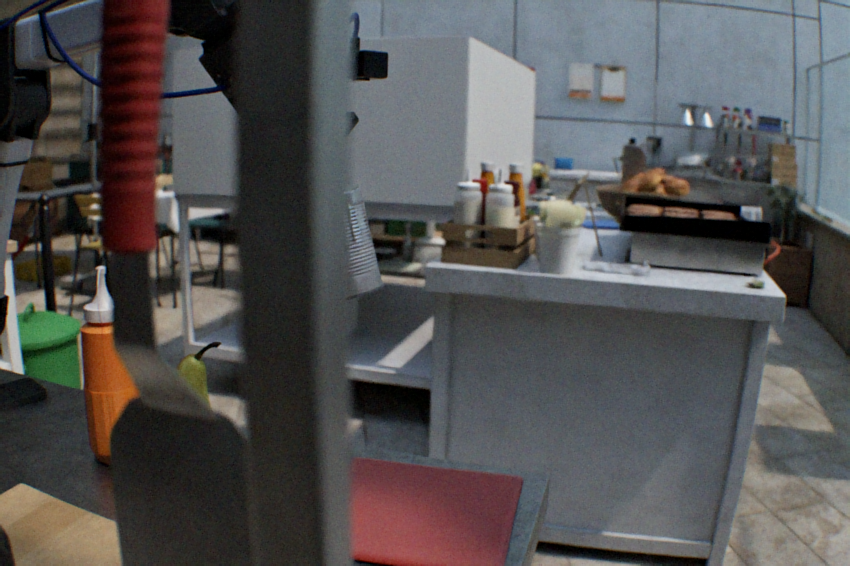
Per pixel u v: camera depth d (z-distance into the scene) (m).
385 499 0.628
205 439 0.288
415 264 4.930
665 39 6.019
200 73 2.816
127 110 0.232
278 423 0.187
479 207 1.869
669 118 6.160
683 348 1.782
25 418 0.750
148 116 0.237
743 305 1.644
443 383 1.972
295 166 0.170
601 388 1.866
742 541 2.001
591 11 6.156
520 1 6.318
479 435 1.993
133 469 0.302
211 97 2.822
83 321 4.188
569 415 1.906
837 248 4.285
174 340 3.905
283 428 0.186
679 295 1.686
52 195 4.964
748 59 5.831
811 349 3.978
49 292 2.695
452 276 1.842
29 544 0.497
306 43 0.163
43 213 2.622
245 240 0.178
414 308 3.847
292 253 0.175
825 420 2.905
